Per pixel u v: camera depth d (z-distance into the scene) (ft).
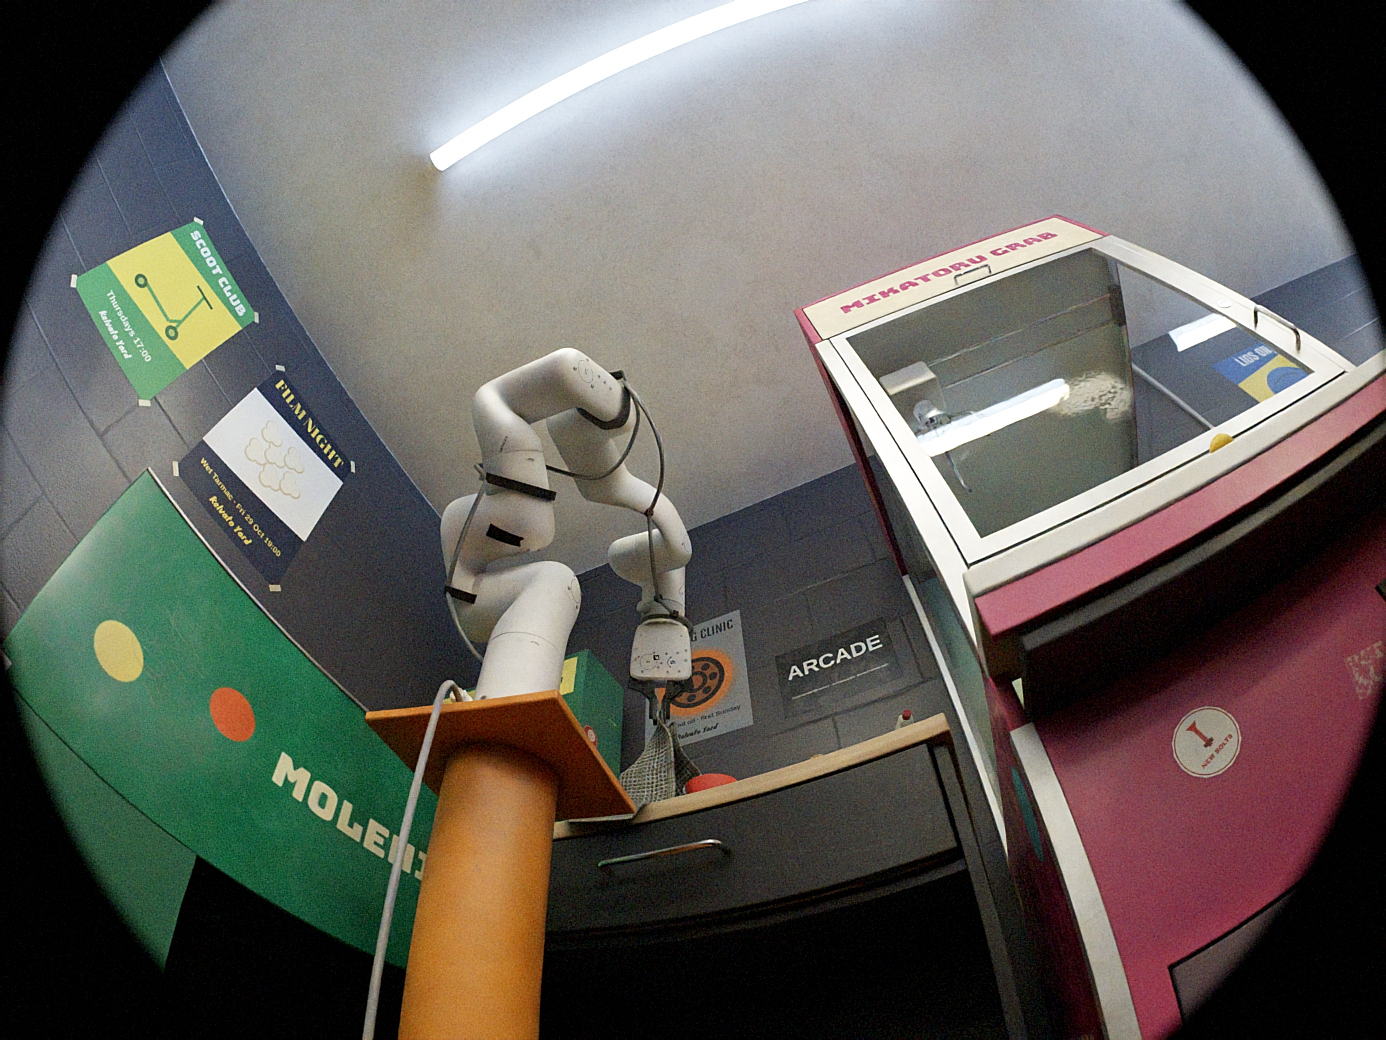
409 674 5.672
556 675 2.303
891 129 4.972
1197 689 1.240
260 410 4.847
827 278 5.858
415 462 6.826
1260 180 4.697
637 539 3.536
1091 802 1.205
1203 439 1.820
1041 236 3.788
